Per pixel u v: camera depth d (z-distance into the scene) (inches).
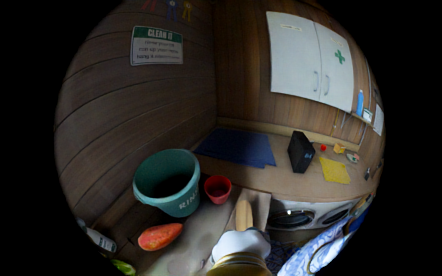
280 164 22.53
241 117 39.93
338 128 22.33
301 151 17.21
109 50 5.13
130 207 12.15
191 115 28.74
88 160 6.13
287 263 3.79
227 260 1.99
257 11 16.01
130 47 8.36
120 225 7.85
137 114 14.36
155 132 18.80
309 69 15.74
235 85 34.96
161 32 11.66
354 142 18.08
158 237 7.41
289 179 18.19
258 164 23.07
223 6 18.14
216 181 17.06
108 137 9.78
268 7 12.97
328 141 26.05
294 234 24.49
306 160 16.68
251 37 23.62
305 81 17.86
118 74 8.87
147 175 13.66
